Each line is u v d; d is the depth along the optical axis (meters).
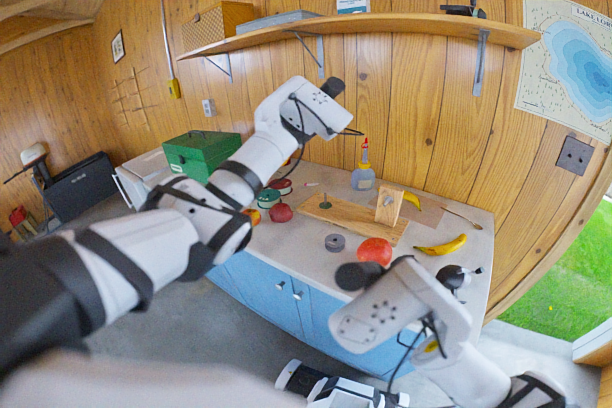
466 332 0.170
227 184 0.297
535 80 0.367
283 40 0.732
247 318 1.279
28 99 1.445
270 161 0.319
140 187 1.141
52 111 1.887
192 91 1.231
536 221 0.581
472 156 0.631
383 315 0.204
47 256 0.086
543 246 0.597
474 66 0.460
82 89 2.151
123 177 1.242
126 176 1.193
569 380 0.515
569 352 0.675
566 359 0.648
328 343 0.869
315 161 1.040
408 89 0.627
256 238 0.646
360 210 0.702
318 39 0.661
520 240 0.655
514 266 0.718
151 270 0.169
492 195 0.654
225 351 1.087
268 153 0.313
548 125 0.413
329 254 0.584
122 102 2.113
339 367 1.004
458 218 0.669
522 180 0.556
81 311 0.096
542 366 0.697
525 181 0.551
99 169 2.431
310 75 0.783
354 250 0.591
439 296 0.187
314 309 0.694
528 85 0.390
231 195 0.301
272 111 0.309
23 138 1.621
